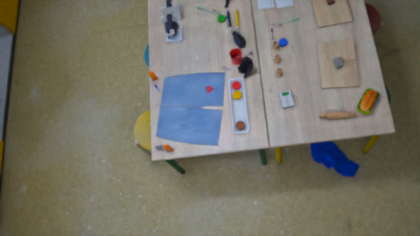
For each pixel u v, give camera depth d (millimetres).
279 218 2776
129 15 3539
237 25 2611
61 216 3058
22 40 3665
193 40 2649
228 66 2545
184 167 3011
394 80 2940
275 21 2588
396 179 2720
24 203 3146
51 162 3218
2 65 3468
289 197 2809
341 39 2469
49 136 3296
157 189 2994
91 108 3309
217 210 2868
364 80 2361
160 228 2898
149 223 2923
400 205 2663
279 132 2353
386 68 2979
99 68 3419
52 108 3376
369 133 2259
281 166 2888
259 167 2913
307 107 2371
